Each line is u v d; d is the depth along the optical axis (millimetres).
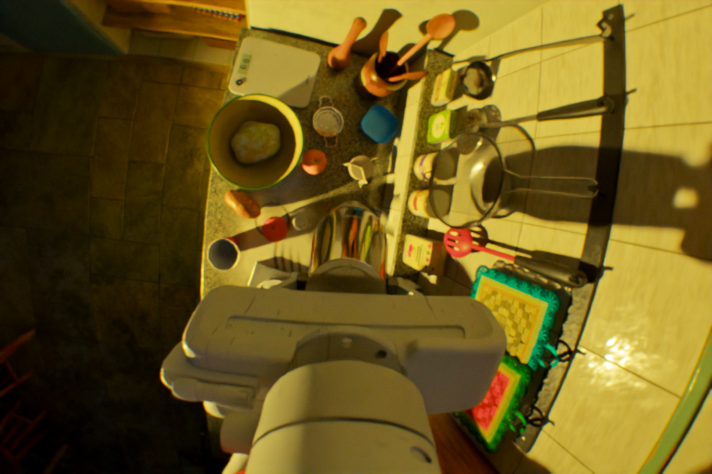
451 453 423
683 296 201
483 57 550
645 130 248
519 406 347
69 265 1228
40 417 1164
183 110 1327
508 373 374
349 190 806
